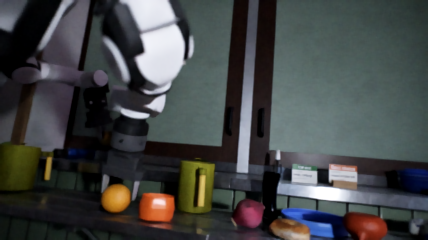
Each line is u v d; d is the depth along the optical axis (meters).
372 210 0.818
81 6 1.430
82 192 0.902
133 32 0.330
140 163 0.647
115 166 0.628
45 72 0.848
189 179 0.740
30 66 0.762
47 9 0.394
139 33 0.334
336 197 0.797
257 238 0.550
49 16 0.403
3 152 0.817
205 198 0.744
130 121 0.606
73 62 1.394
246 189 0.856
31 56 0.463
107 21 0.322
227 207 0.910
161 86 0.425
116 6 0.317
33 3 0.367
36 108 1.185
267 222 0.706
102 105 1.023
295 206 0.866
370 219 0.516
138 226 0.576
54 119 1.289
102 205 0.634
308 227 0.563
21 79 0.775
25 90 1.170
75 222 0.608
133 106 0.600
